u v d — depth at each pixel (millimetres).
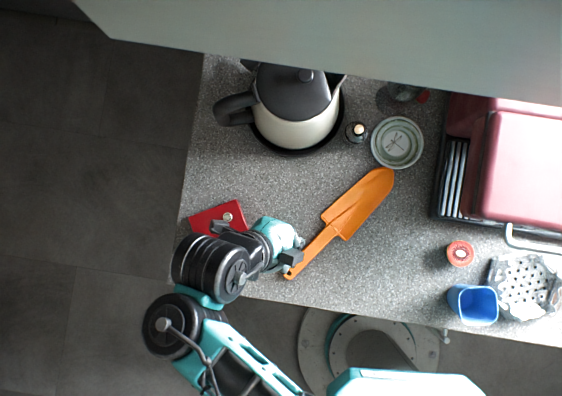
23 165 1942
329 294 1016
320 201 1019
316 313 1875
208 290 630
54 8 1850
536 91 467
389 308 1014
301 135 890
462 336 1915
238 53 495
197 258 636
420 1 323
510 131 735
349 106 1022
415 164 1019
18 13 1952
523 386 1910
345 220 1006
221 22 417
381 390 1016
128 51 1946
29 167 1942
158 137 1939
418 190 1018
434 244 1016
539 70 412
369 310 1015
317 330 1874
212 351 602
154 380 1923
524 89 466
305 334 1874
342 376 1070
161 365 1924
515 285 995
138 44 1946
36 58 1949
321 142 1005
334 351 1778
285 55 478
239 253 645
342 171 1020
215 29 436
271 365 629
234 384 598
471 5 317
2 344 1931
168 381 1923
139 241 1933
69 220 1937
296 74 799
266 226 754
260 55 490
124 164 1938
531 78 434
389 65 459
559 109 764
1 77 1949
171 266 650
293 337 1921
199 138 1024
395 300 1015
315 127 868
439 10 331
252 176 1022
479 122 794
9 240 1938
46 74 1947
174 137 1938
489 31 352
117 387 1924
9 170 1942
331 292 1016
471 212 778
